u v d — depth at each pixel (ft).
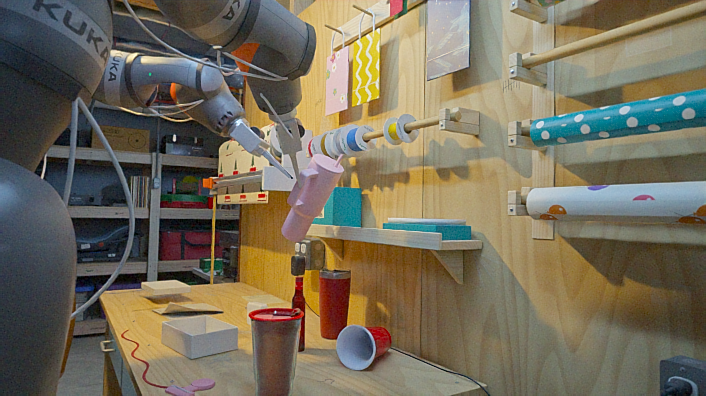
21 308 1.143
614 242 2.367
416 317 3.647
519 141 2.578
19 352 1.157
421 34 3.737
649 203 1.964
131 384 3.473
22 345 1.160
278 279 5.966
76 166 15.822
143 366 3.212
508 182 2.947
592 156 2.485
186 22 2.227
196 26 2.257
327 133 4.375
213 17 2.231
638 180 2.281
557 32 2.694
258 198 5.356
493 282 3.015
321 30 5.231
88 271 14.183
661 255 2.180
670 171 2.162
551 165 2.685
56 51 1.388
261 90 2.950
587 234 2.490
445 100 3.468
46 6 1.374
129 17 7.352
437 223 3.013
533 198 2.456
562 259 2.608
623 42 2.370
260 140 3.715
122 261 1.754
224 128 3.775
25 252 1.155
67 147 13.960
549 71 2.721
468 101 3.269
